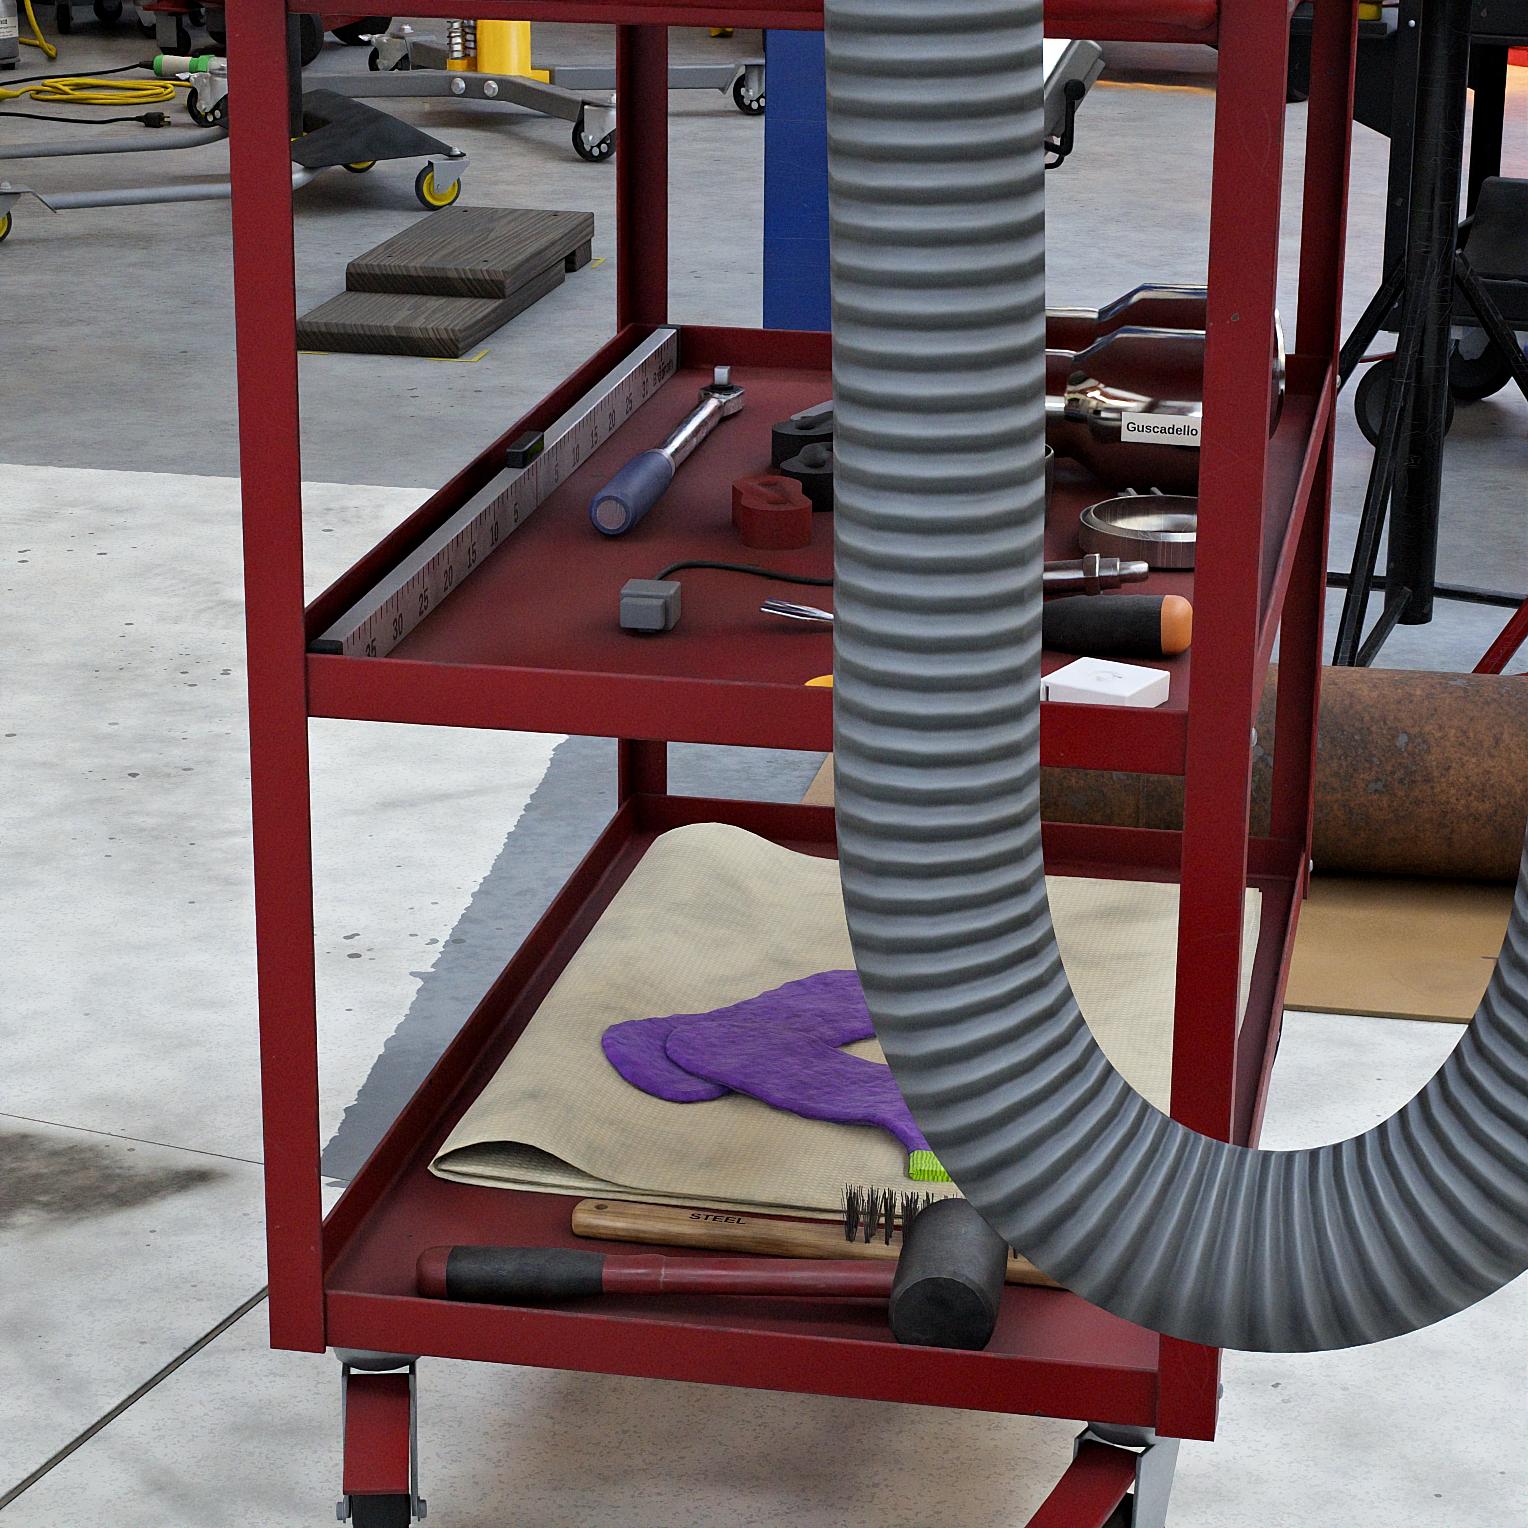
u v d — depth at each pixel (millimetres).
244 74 1825
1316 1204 1655
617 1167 2223
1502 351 3673
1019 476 1590
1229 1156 1685
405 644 2037
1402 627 3942
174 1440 2259
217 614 3948
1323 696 3130
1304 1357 2374
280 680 1917
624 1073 2328
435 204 6231
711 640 2050
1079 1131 1661
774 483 2287
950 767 1618
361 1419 2033
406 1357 2060
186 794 3395
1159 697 1942
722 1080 2334
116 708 3636
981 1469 2234
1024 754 1636
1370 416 4654
